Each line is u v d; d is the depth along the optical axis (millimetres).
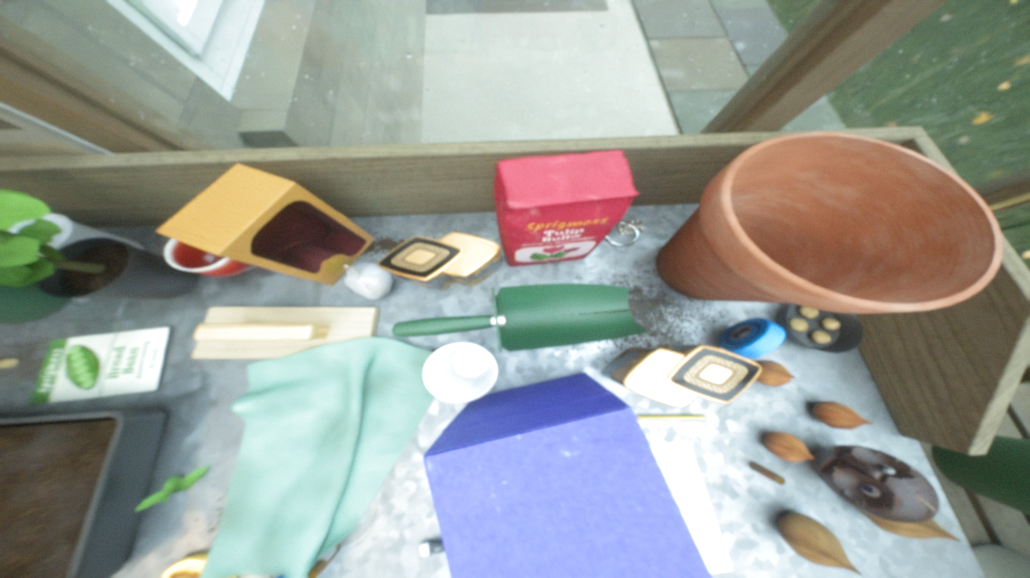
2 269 236
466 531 163
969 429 270
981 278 192
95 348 339
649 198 396
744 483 303
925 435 300
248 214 240
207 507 292
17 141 275
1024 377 527
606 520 161
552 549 158
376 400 325
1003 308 245
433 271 302
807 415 326
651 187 366
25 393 326
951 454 364
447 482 171
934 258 224
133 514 280
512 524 163
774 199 306
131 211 359
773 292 212
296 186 254
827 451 291
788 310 345
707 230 228
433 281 316
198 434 314
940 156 282
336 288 372
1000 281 246
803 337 352
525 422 196
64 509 261
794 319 351
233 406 298
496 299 350
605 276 381
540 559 157
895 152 232
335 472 289
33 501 264
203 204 243
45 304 345
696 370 270
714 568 278
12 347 343
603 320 357
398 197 358
